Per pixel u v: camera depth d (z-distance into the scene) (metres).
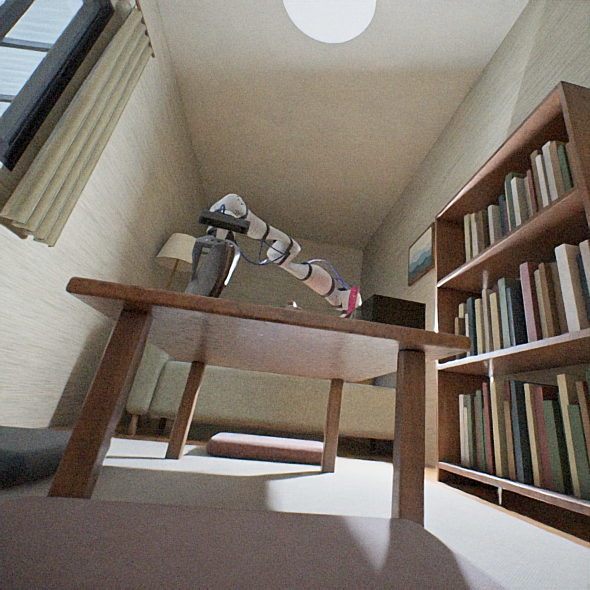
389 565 0.344
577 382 1.005
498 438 1.249
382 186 3.865
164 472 1.049
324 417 2.234
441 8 2.174
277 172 3.819
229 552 0.335
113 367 0.644
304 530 0.421
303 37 2.425
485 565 0.583
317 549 0.366
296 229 4.959
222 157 3.679
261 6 2.266
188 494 0.829
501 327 1.394
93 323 2.279
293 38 2.438
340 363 1.094
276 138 3.346
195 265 0.864
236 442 1.500
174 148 3.074
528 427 1.164
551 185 1.258
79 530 0.348
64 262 1.859
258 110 3.054
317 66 2.616
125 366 0.649
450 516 0.887
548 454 1.063
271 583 0.283
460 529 0.780
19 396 1.713
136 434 2.091
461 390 1.680
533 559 0.636
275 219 4.759
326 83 2.741
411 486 0.671
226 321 0.707
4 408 1.627
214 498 0.819
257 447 1.505
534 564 0.611
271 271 4.902
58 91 1.582
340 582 0.298
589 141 1.120
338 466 1.581
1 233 1.420
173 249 3.003
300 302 4.812
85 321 2.178
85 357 2.262
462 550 0.644
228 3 2.269
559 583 0.541
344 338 0.746
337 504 0.887
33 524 0.351
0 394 1.585
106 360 0.646
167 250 2.996
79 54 1.680
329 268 5.113
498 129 2.148
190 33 2.478
